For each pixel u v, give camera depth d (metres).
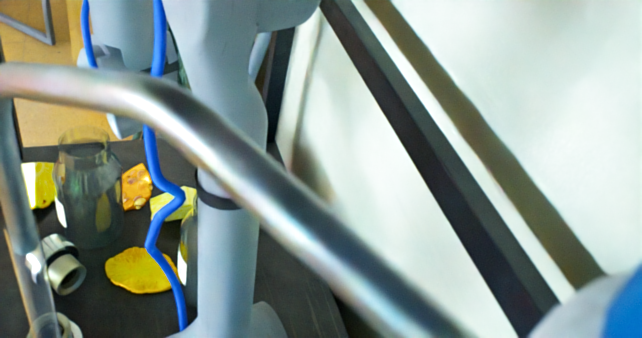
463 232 0.392
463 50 0.484
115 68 0.583
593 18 0.354
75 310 0.673
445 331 0.095
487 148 0.462
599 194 0.358
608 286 0.087
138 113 0.123
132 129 0.657
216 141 0.113
